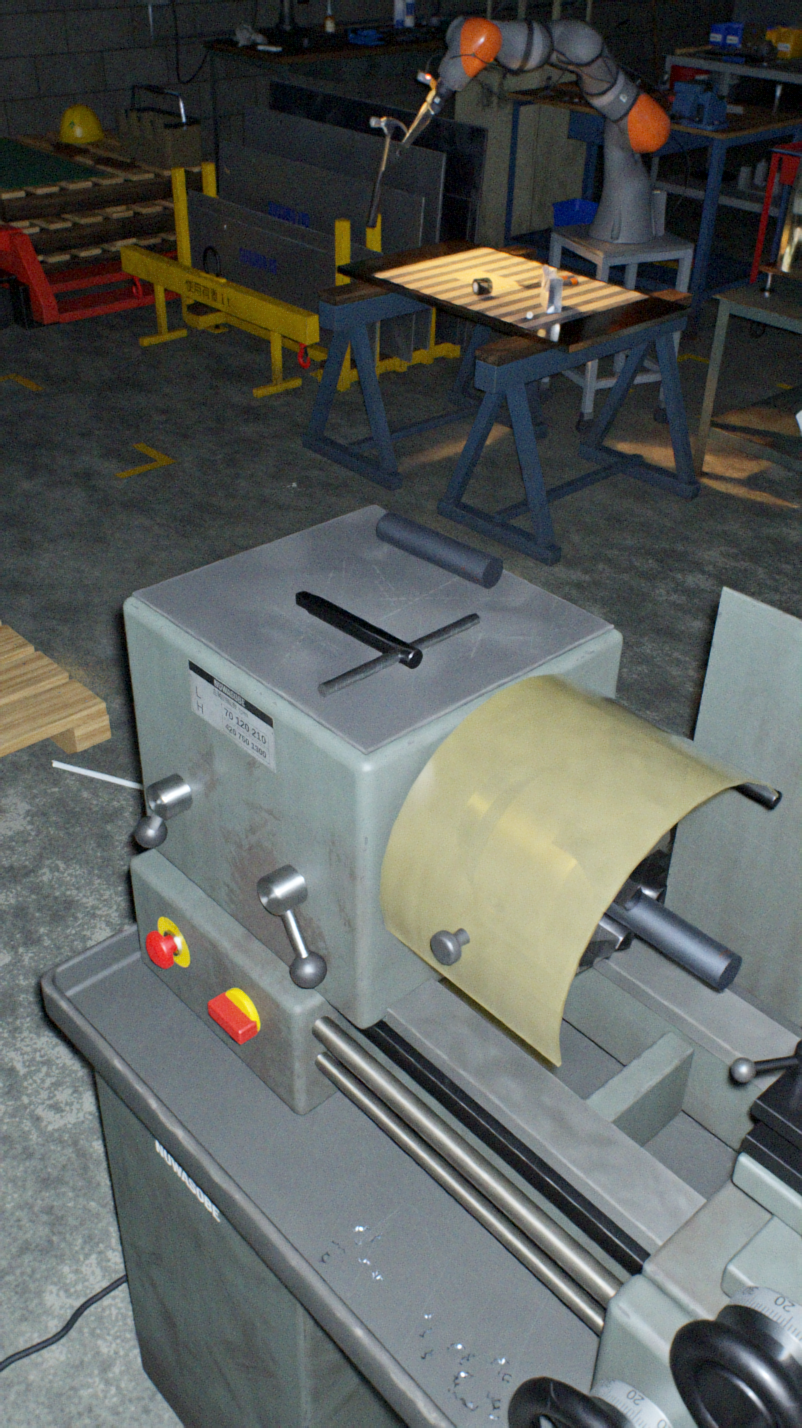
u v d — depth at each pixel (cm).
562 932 103.0
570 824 101.6
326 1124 126.8
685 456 429.5
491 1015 139.0
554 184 646.0
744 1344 76.8
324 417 452.5
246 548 397.2
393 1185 121.3
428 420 466.3
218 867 124.1
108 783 297.5
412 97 865.3
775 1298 80.5
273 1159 123.4
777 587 384.4
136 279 552.0
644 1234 97.7
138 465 446.9
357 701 104.1
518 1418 91.8
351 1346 107.1
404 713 102.8
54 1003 135.1
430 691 105.6
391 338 518.0
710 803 131.0
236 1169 122.4
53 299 550.3
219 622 114.0
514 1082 108.7
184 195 547.0
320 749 101.3
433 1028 113.3
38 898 265.0
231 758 113.4
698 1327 79.2
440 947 96.6
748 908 132.6
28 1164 212.7
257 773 110.8
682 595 379.0
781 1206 87.4
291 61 699.9
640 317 389.1
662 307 397.9
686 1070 118.5
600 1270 99.7
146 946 132.2
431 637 110.3
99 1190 208.9
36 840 280.2
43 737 293.2
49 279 595.2
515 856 102.0
